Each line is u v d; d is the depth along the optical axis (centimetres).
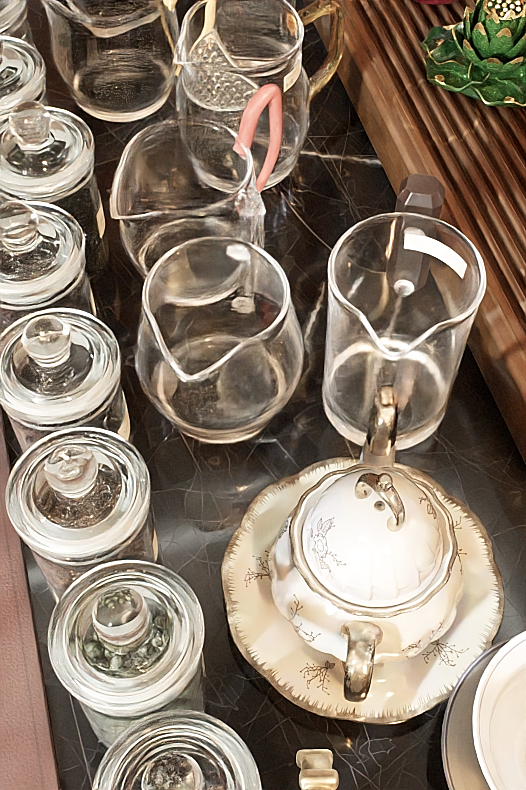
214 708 54.7
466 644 55.0
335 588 50.3
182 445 63.5
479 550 57.9
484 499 61.4
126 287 70.3
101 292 70.0
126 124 79.0
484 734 48.3
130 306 69.4
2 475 61.9
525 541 59.9
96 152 77.3
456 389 65.7
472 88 70.4
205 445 63.5
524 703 52.5
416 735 53.9
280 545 54.2
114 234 72.9
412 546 48.6
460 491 61.7
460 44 71.8
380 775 52.8
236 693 55.1
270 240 72.6
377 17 78.3
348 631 50.5
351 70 76.6
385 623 51.2
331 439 63.7
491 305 62.5
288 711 54.6
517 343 60.8
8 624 56.8
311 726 54.2
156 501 61.4
